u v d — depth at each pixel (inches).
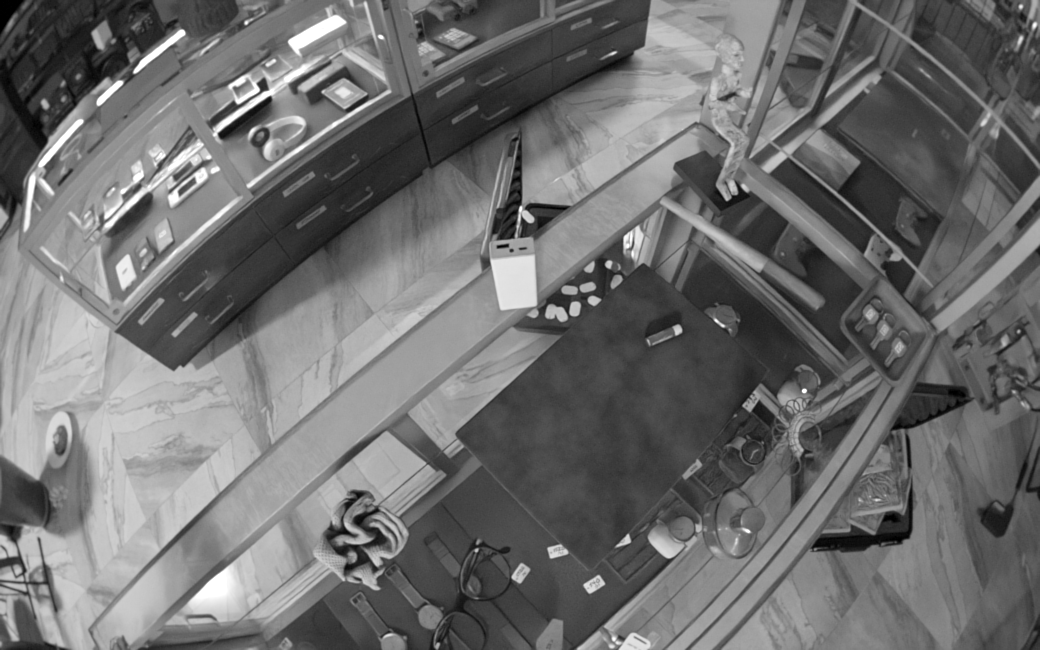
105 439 58.72
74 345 65.62
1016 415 49.39
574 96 81.73
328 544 18.00
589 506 19.43
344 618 25.66
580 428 20.68
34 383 62.71
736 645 48.37
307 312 66.13
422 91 59.61
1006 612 43.45
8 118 60.35
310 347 64.04
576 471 19.99
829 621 48.36
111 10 104.54
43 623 43.43
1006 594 44.83
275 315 66.13
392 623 25.63
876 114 26.72
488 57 62.50
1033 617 41.09
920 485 54.06
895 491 43.81
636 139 77.21
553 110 80.24
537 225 68.74
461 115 68.16
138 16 76.21
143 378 62.75
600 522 19.17
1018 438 54.94
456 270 67.94
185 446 58.62
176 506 55.21
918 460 55.46
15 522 42.15
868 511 45.54
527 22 65.05
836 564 51.19
